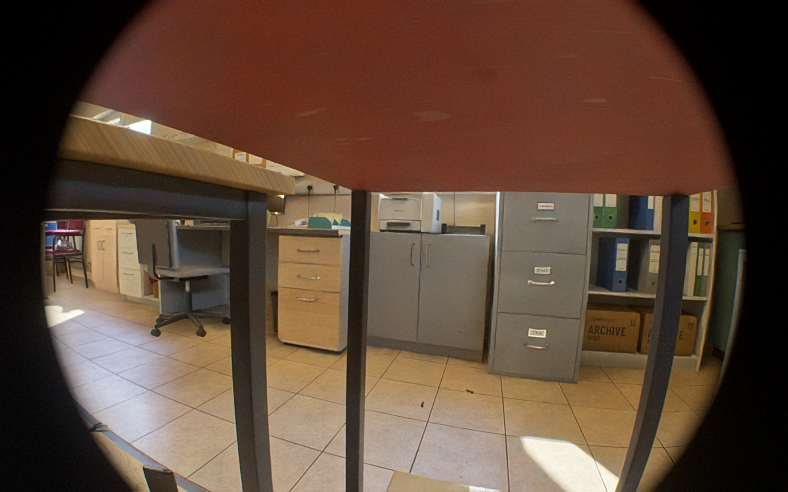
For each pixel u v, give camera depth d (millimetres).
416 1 78
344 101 148
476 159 251
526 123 165
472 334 1754
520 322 1562
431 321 1820
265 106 154
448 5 79
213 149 2873
